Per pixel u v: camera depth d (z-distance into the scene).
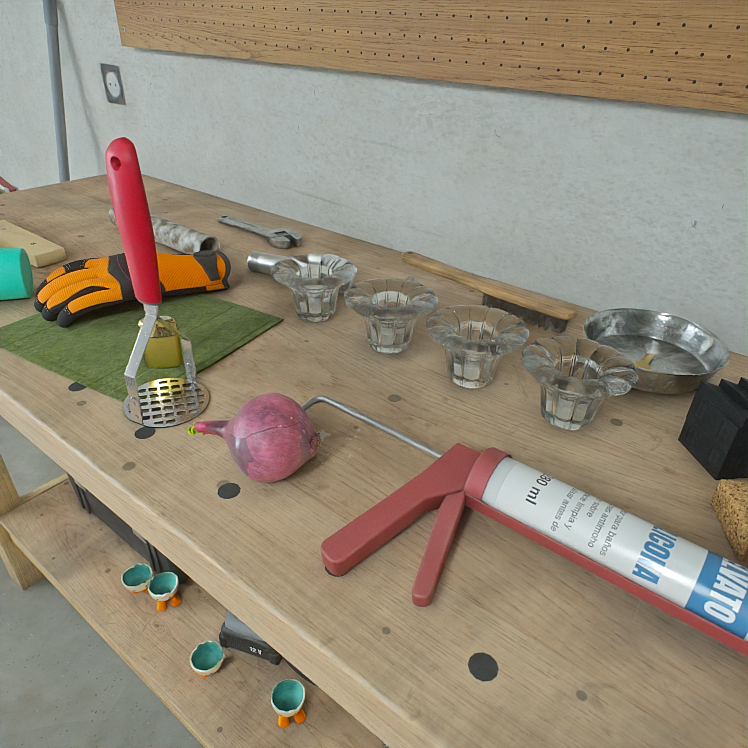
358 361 0.658
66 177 1.403
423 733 0.325
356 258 0.924
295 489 0.483
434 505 0.447
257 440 0.448
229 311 0.750
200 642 1.060
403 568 0.418
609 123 0.688
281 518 0.455
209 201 1.164
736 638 0.347
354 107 0.903
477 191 0.831
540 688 0.347
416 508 0.436
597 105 0.688
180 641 1.061
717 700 0.343
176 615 1.105
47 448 0.568
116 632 1.073
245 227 1.013
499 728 0.327
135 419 0.546
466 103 0.787
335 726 0.943
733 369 0.665
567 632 0.378
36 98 1.503
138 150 1.314
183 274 0.754
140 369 0.628
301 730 0.937
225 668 1.020
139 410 0.536
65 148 1.378
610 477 0.505
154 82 1.180
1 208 1.091
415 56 0.782
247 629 1.014
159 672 1.011
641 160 0.683
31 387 0.597
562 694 0.344
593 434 0.556
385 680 0.348
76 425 0.547
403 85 0.835
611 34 0.630
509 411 0.584
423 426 0.560
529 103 0.736
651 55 0.615
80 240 0.959
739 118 0.609
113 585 1.158
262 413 0.456
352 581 0.407
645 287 0.740
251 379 0.621
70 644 1.309
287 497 0.475
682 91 0.612
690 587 0.362
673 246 0.700
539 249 0.809
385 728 0.352
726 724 0.332
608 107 0.681
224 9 0.956
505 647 0.368
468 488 0.442
